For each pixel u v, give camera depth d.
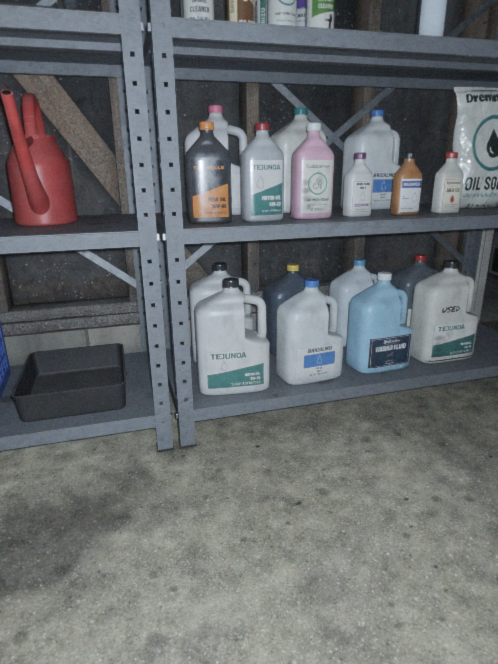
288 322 1.251
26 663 0.679
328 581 0.808
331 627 0.727
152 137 1.367
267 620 0.740
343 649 0.694
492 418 1.325
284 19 1.014
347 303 1.527
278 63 1.288
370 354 1.347
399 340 1.361
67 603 0.773
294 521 0.947
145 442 1.229
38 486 1.062
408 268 1.629
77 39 1.031
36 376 1.369
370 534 0.911
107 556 0.866
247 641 0.707
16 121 0.880
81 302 1.540
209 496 1.022
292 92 1.550
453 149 1.388
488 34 1.604
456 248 1.821
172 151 0.969
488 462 1.128
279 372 1.347
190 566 0.842
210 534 0.916
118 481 1.075
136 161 0.957
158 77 0.919
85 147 1.418
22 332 1.476
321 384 1.311
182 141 1.507
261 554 0.867
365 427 1.287
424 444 1.205
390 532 0.915
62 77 1.362
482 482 1.057
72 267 1.539
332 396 1.285
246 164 1.101
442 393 1.476
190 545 0.889
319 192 1.170
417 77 1.511
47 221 1.104
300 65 1.316
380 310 1.308
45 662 0.680
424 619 0.738
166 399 1.146
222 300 1.187
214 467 1.122
